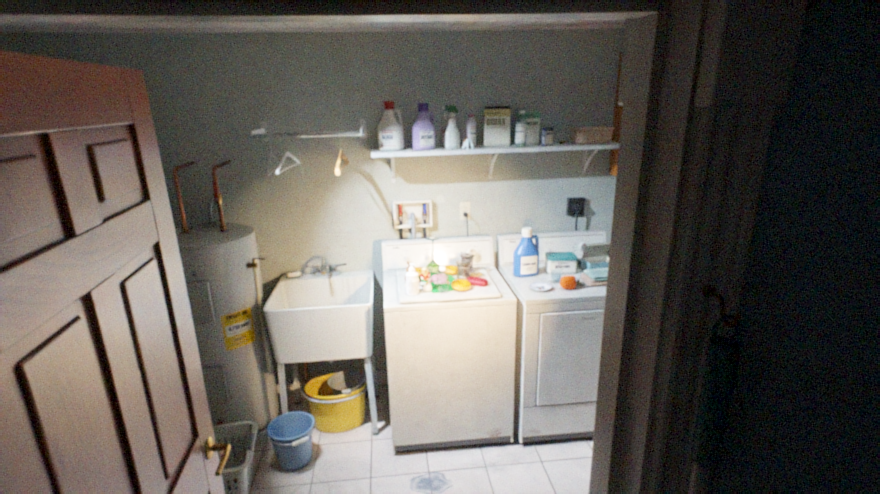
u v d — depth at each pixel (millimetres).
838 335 516
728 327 479
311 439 2787
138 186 1135
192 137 2924
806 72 428
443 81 2972
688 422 514
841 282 496
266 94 2893
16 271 718
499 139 2995
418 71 2941
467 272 2864
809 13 413
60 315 829
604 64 3040
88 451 868
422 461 2798
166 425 1193
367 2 419
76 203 879
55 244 822
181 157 2951
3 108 718
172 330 1290
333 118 2972
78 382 852
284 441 2660
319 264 3241
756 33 392
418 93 2978
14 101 742
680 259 459
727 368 438
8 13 396
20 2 394
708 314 477
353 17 430
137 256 1122
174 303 1286
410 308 2559
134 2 402
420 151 2816
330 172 3067
